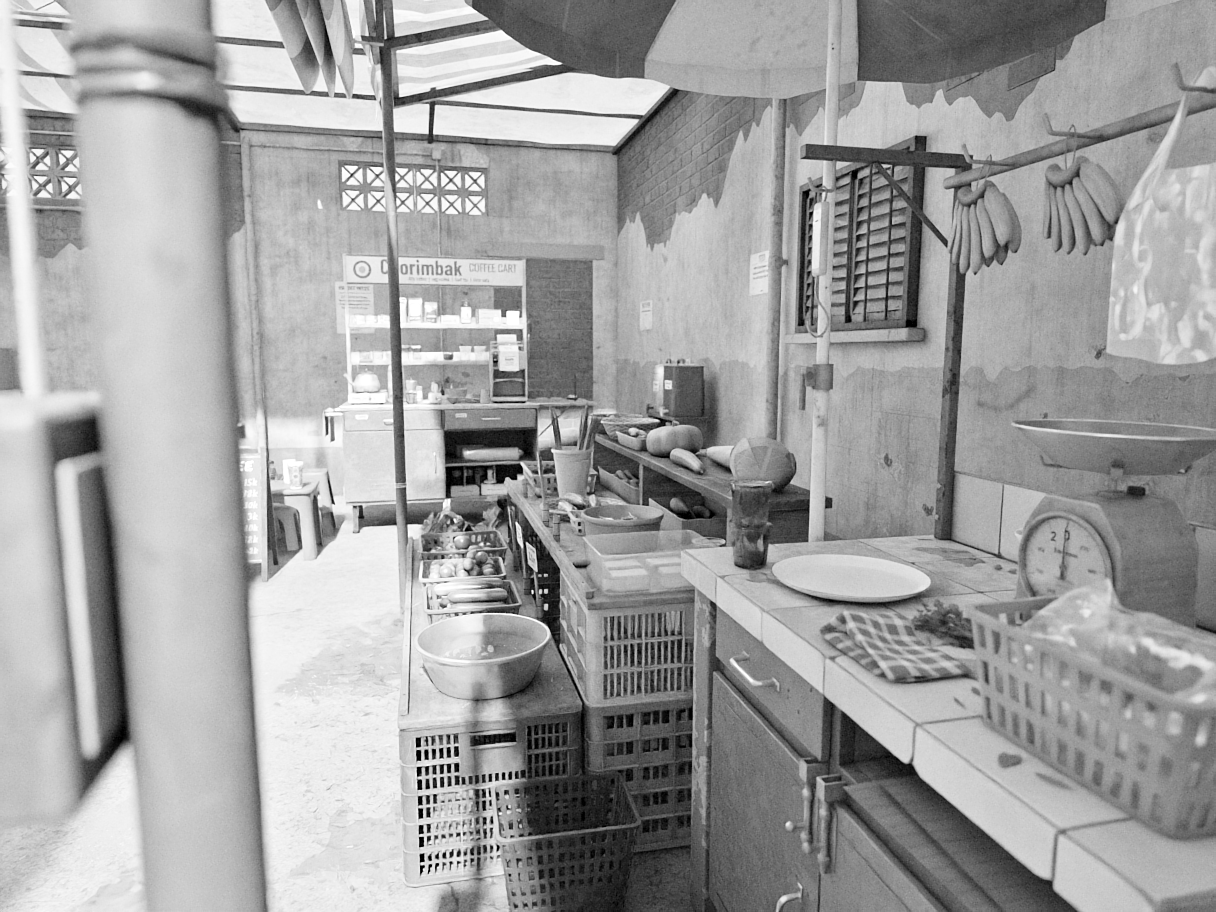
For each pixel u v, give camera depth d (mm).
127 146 265
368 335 6574
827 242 1560
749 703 1426
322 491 5169
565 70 4127
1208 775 647
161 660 289
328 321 6487
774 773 1303
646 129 5968
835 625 1107
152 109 266
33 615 252
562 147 6714
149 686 290
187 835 298
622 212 6731
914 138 2725
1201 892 600
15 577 249
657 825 1992
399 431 3405
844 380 3305
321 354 6508
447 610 2149
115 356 274
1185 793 649
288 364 6458
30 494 248
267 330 6389
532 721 1783
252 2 3990
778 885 1301
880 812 1015
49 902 1733
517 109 5744
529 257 6793
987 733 848
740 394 4380
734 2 2146
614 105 5588
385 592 3980
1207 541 1162
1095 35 2049
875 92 3025
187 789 296
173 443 281
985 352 2480
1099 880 633
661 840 1917
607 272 6971
